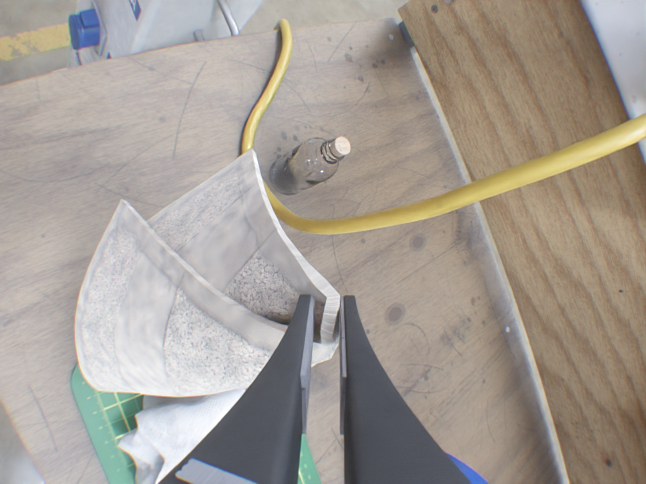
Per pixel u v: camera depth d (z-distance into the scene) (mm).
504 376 588
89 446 320
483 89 516
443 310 543
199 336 184
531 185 514
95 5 717
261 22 1507
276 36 479
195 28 668
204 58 428
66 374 322
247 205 195
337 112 505
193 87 418
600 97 412
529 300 572
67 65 1040
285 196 452
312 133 482
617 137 190
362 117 524
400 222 279
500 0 454
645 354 461
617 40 338
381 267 502
